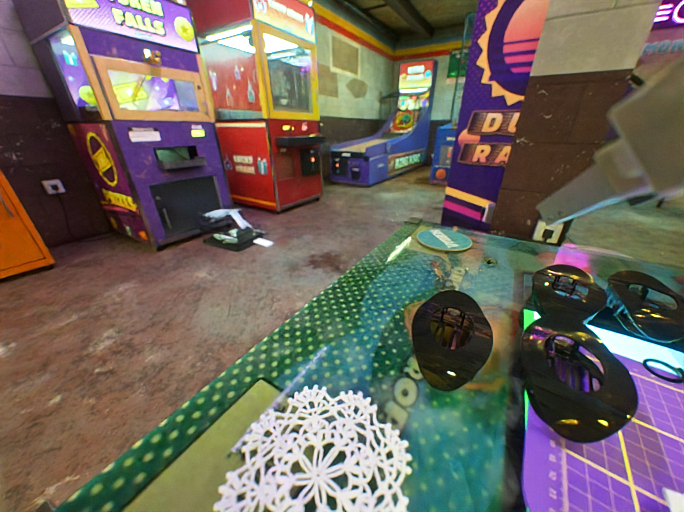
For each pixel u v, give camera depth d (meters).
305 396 0.186
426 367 0.191
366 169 3.963
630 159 0.081
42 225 1.928
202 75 1.883
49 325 1.216
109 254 1.893
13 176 1.763
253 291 1.476
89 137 1.728
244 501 0.134
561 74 0.941
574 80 0.930
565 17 0.885
